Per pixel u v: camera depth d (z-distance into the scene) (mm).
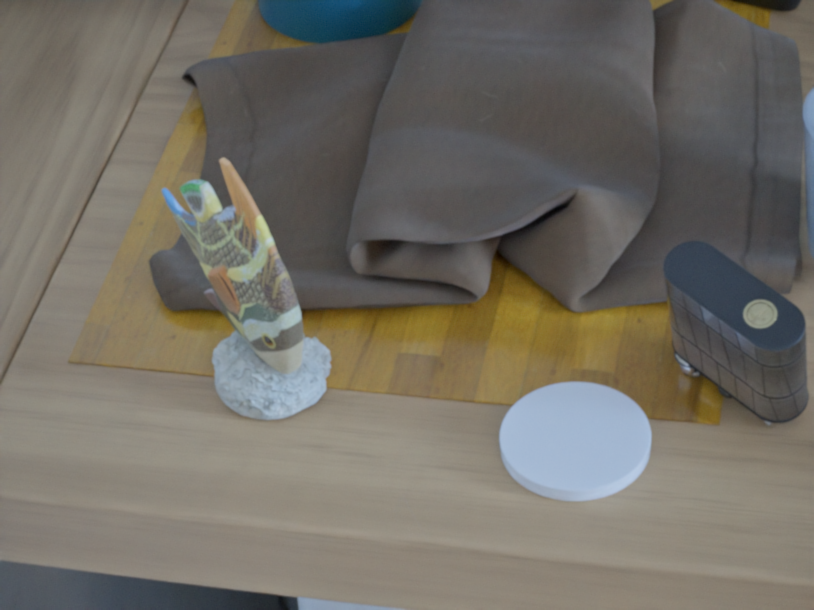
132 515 713
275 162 836
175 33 924
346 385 750
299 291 777
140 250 812
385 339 767
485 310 777
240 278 713
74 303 792
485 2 876
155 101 886
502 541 693
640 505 702
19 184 848
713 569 680
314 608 787
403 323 773
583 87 832
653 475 712
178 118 876
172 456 729
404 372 754
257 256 702
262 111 869
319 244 802
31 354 772
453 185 797
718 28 873
